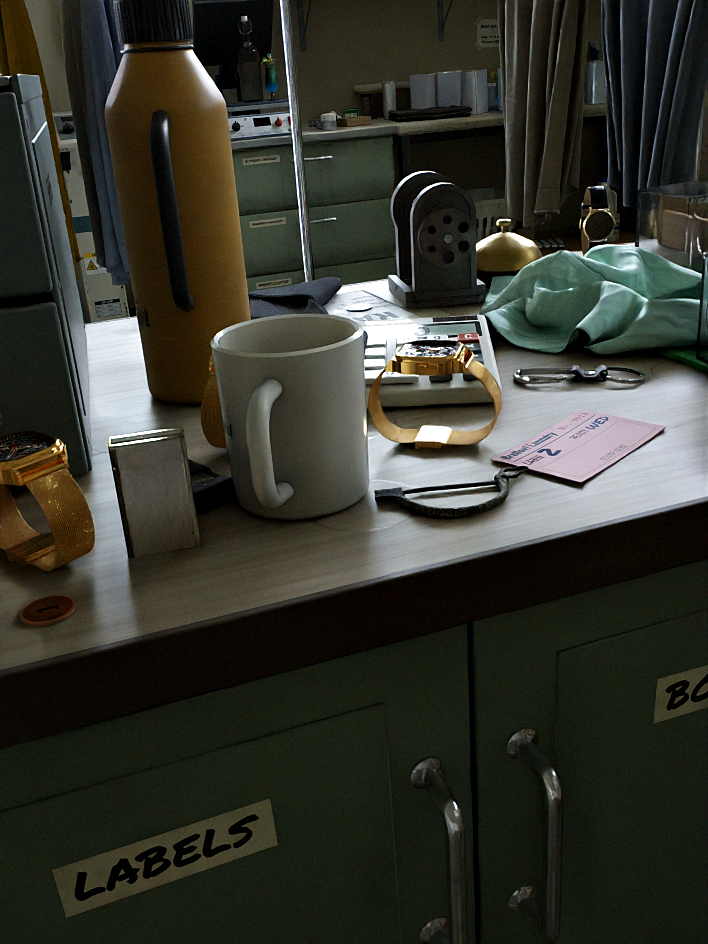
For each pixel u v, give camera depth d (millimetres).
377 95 4411
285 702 480
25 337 529
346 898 539
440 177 929
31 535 502
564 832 583
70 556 461
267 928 526
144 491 468
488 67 4546
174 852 485
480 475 544
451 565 452
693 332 712
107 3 1843
